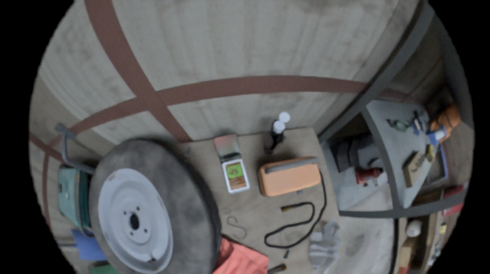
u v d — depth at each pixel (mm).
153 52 159
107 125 271
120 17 73
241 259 291
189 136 457
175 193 256
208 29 156
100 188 220
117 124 287
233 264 277
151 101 257
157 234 226
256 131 520
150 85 217
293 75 279
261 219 366
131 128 328
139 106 258
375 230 823
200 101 308
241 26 162
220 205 378
